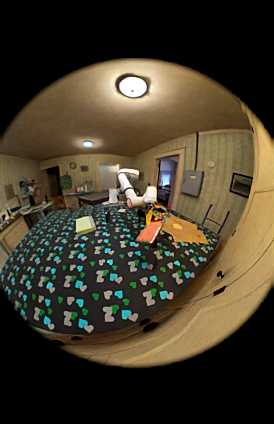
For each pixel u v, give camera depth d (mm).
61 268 239
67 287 173
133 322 111
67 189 2427
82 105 307
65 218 682
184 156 1171
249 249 85
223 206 774
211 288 159
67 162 2010
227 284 91
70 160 2037
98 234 529
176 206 1657
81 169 2391
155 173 2147
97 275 266
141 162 2654
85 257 339
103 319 108
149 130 1071
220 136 461
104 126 902
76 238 455
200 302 135
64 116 353
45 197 2015
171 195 2871
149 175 2382
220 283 131
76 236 473
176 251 417
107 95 263
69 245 386
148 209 433
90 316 105
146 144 1746
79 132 892
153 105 444
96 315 115
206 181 960
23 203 903
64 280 195
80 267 280
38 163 1300
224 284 105
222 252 379
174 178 2574
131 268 321
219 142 527
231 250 248
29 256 190
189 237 530
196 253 384
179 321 102
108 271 294
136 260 365
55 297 111
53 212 786
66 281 195
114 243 466
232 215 652
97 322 92
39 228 443
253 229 107
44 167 1557
